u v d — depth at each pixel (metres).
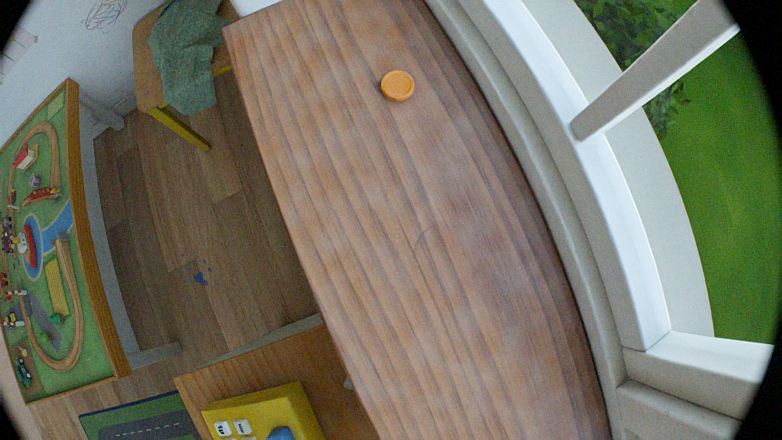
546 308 0.336
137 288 1.404
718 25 0.093
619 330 0.297
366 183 0.355
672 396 0.218
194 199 1.440
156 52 0.955
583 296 0.320
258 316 1.380
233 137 1.465
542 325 0.334
